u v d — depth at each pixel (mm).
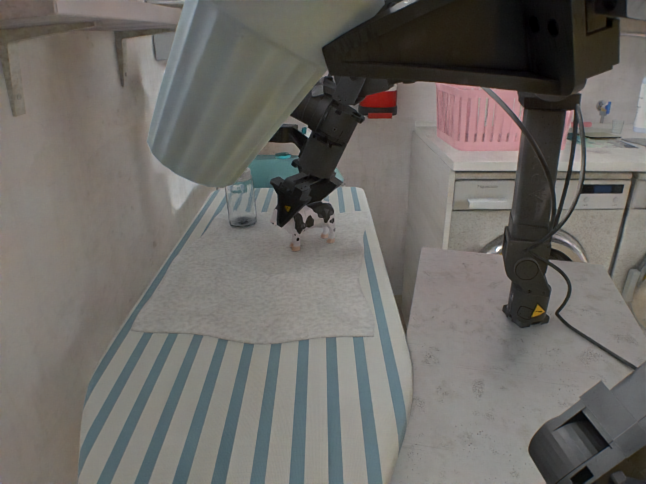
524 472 445
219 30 145
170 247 912
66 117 527
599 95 1822
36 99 466
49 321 487
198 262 717
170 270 692
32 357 452
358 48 154
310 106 637
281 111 171
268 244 778
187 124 166
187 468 365
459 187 1379
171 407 430
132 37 654
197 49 152
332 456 377
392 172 1949
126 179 704
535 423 506
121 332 543
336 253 743
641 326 1579
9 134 422
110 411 422
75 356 539
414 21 151
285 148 1900
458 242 1458
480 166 1293
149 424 409
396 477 447
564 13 132
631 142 1551
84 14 327
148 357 500
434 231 1528
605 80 1797
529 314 674
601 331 666
